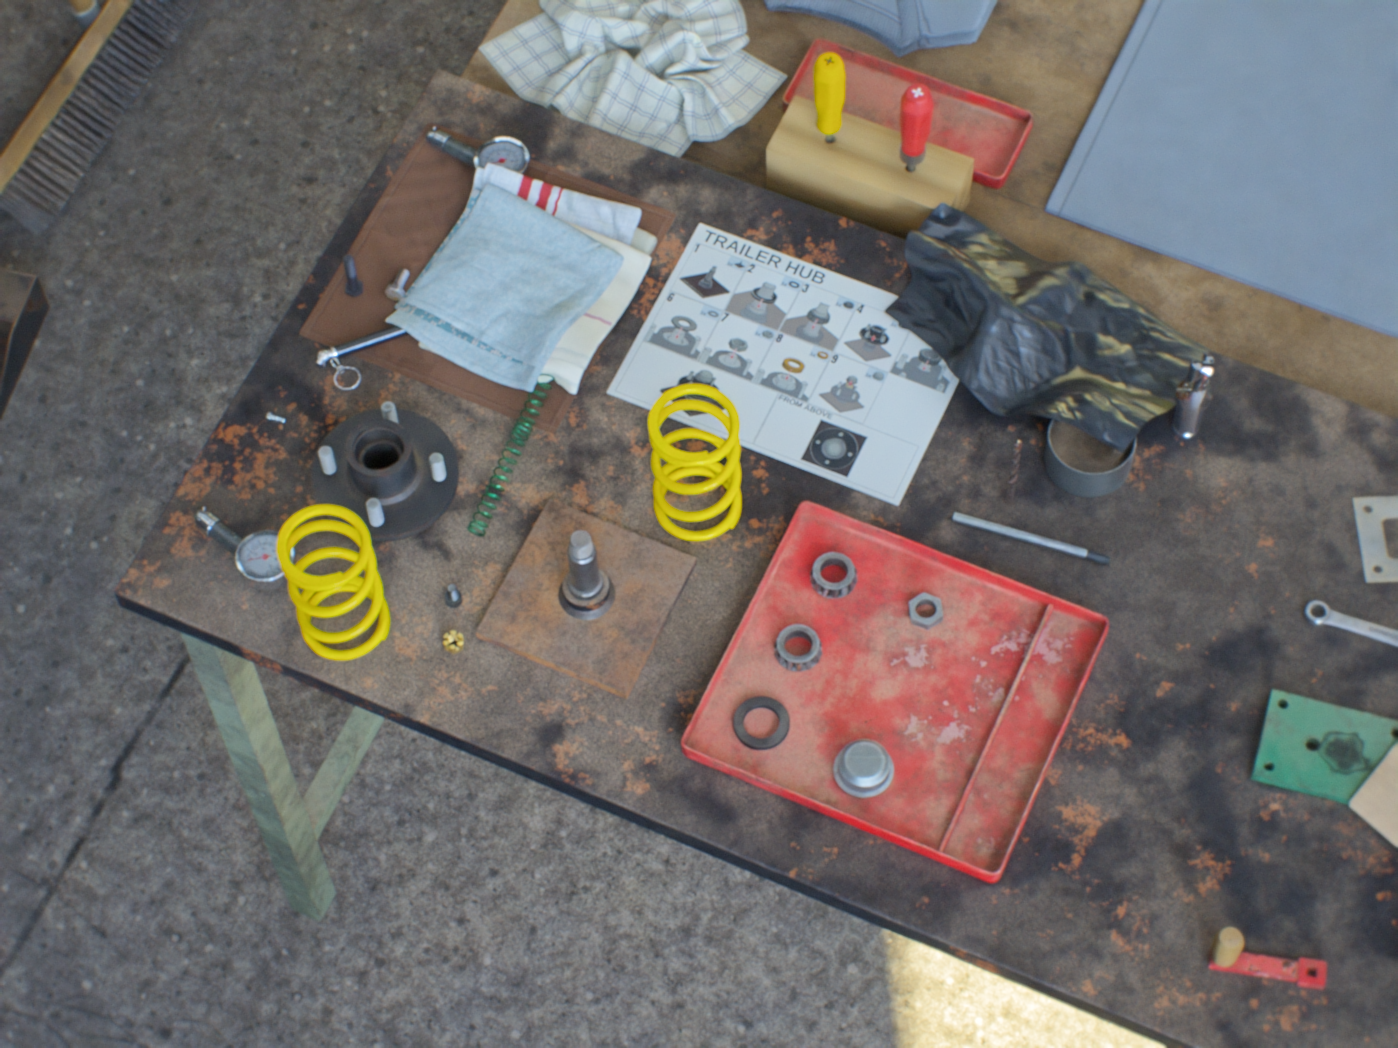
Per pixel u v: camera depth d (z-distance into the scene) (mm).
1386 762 2507
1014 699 2559
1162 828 2499
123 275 3819
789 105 2911
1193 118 2911
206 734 3499
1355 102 2915
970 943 2454
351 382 2735
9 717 3517
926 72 2952
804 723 2553
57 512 3651
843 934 3357
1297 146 2891
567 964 3348
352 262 2738
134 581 2640
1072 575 2618
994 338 2682
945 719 2552
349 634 2553
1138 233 2847
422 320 2753
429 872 3407
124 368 3750
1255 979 2433
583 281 2759
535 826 3431
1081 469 2630
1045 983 2436
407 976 3346
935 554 2612
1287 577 2612
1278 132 2900
